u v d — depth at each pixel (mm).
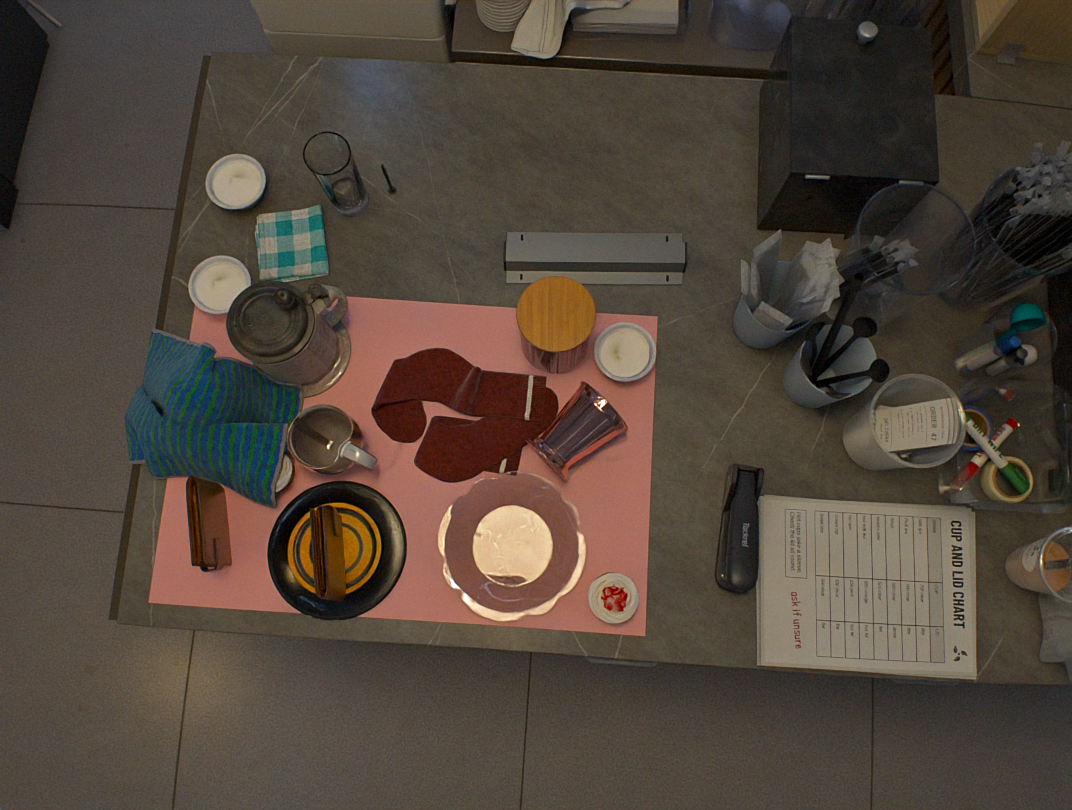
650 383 1196
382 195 1257
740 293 1223
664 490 1166
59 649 2006
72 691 1986
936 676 1111
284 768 1951
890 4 1215
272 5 1319
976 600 1134
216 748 1961
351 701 1981
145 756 1957
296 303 1057
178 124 2283
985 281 1204
